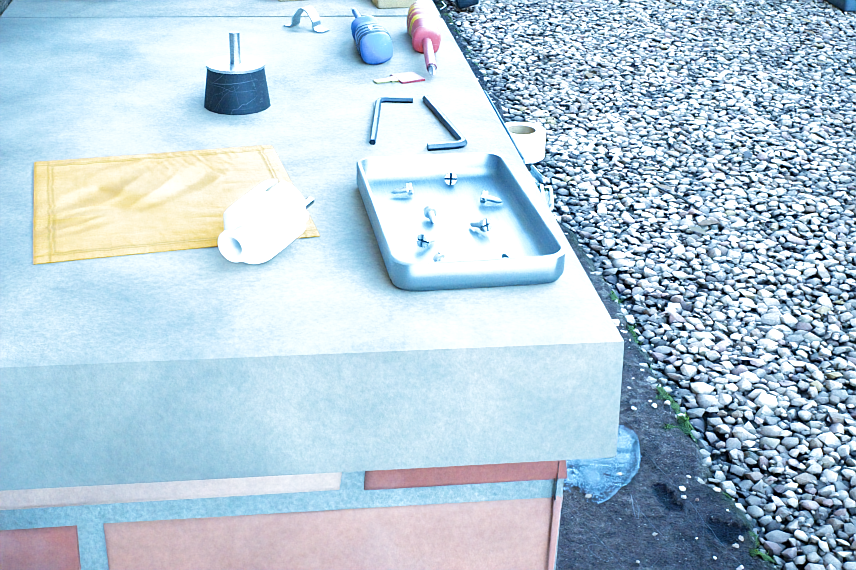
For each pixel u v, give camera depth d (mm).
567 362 593
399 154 811
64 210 709
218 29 1089
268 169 777
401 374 583
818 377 1548
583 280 647
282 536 639
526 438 609
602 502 1297
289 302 613
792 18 3256
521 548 664
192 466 590
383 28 1004
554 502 650
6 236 676
